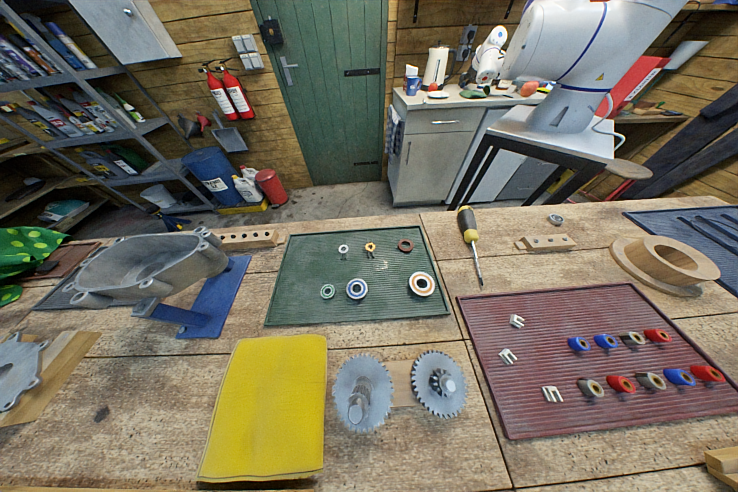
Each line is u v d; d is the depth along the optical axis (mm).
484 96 953
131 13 843
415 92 1050
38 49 815
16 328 282
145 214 1915
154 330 271
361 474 170
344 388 181
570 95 489
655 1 332
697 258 260
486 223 379
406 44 1077
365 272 317
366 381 176
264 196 1803
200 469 162
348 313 272
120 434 195
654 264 265
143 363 242
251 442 173
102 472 176
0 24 896
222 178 1532
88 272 195
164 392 220
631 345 221
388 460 175
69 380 231
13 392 196
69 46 916
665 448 164
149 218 1862
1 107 1183
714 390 186
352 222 403
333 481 168
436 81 1084
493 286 289
